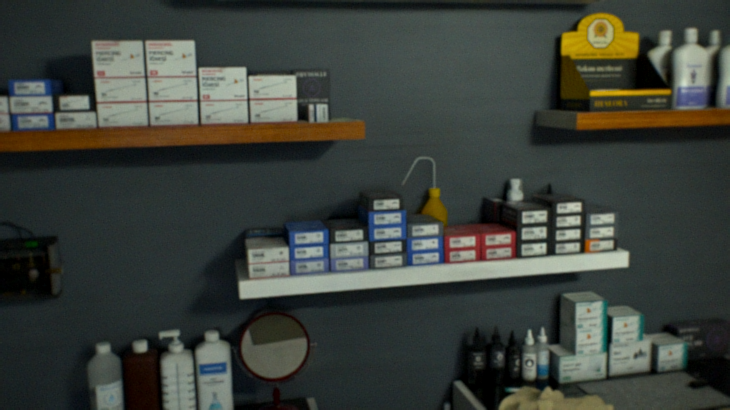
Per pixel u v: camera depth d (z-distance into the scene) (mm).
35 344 1844
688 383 2041
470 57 1999
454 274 1830
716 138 2222
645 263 2230
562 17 2045
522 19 2018
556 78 2068
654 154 2180
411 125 1989
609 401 1934
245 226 1924
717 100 1998
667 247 2239
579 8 2053
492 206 2002
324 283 1753
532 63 2044
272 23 1862
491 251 1864
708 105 2050
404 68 1960
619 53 2054
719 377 2088
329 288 1758
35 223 1801
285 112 1690
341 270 1778
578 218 1908
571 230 1909
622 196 2176
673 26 2130
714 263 2289
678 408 1885
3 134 1538
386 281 1790
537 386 2049
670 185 2209
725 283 2310
